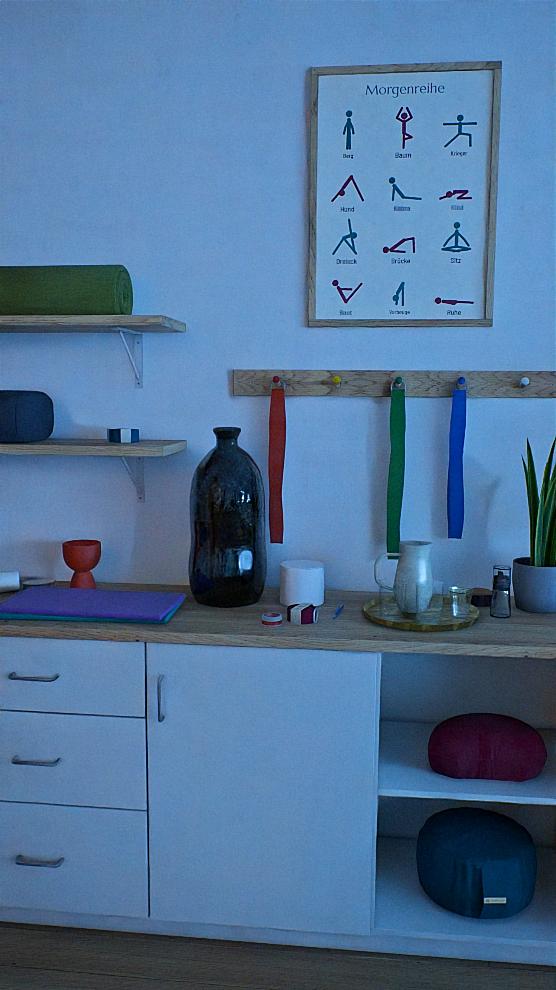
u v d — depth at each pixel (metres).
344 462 2.564
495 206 2.403
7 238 2.595
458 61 2.385
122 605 2.290
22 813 2.266
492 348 2.473
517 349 2.465
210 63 2.462
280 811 2.181
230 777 2.185
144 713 2.190
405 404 2.521
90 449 2.339
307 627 2.191
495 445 2.507
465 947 2.233
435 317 2.472
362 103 2.420
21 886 2.294
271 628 2.179
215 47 2.455
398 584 2.187
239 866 2.214
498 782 2.211
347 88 2.420
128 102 2.503
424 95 2.399
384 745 2.437
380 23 2.395
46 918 2.364
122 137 2.517
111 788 2.227
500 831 2.349
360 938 2.264
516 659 2.552
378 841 2.641
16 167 2.565
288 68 2.439
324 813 2.168
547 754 2.383
